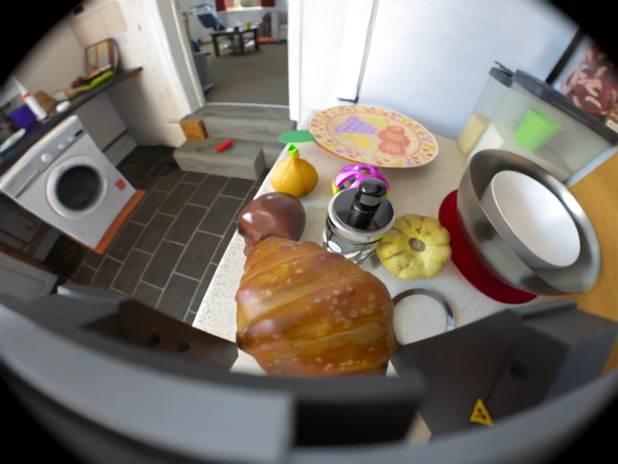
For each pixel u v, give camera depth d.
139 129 1.590
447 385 0.055
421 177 0.409
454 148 0.481
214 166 1.503
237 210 1.427
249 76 1.869
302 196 0.338
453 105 0.469
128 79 1.099
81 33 0.647
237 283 0.283
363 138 0.401
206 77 1.534
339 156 0.358
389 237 0.244
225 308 0.264
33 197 0.659
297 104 1.227
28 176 0.595
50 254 1.132
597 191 0.220
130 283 1.108
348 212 0.207
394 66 0.419
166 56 0.934
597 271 0.181
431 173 0.418
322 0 0.613
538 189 0.286
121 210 1.366
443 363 0.061
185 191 1.500
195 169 1.582
